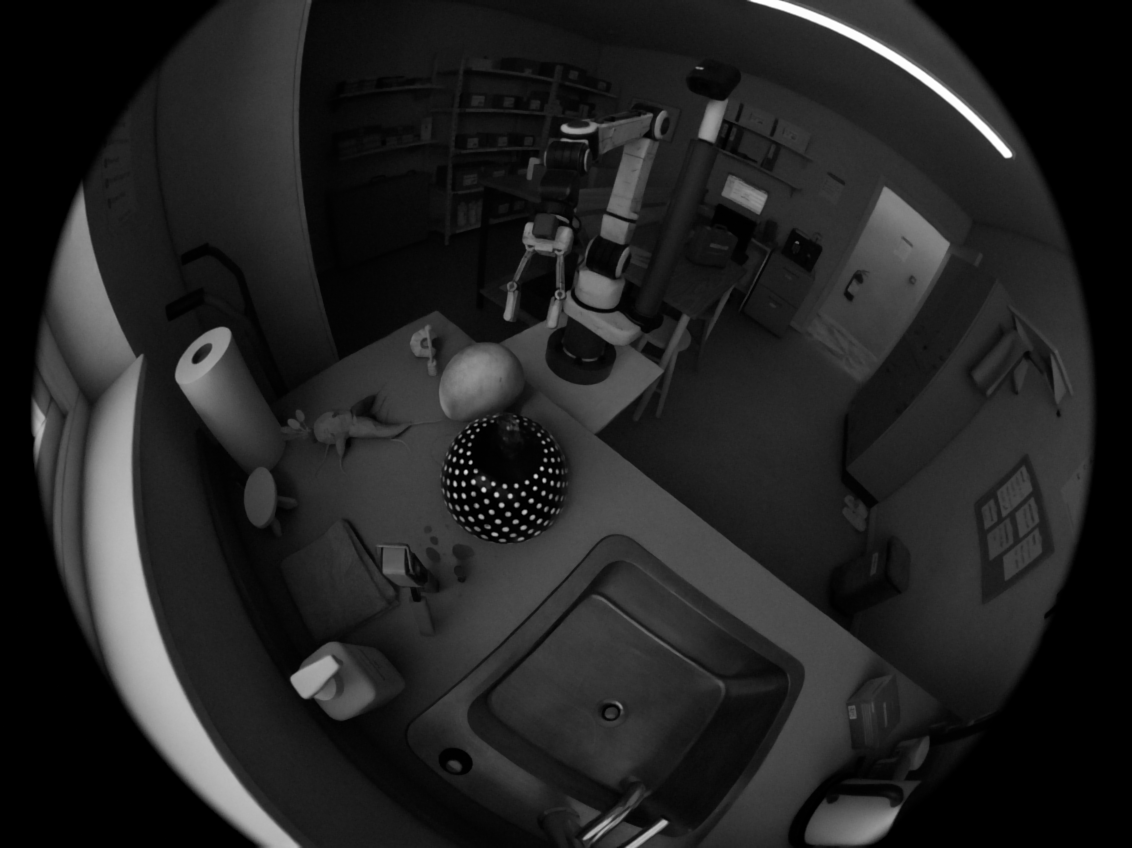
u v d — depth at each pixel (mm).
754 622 408
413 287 2321
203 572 188
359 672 204
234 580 247
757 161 2486
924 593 766
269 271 725
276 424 428
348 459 470
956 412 1027
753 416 2083
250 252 629
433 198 2781
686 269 1576
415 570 275
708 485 1665
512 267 2718
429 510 452
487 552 432
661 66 2353
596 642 507
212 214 443
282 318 860
